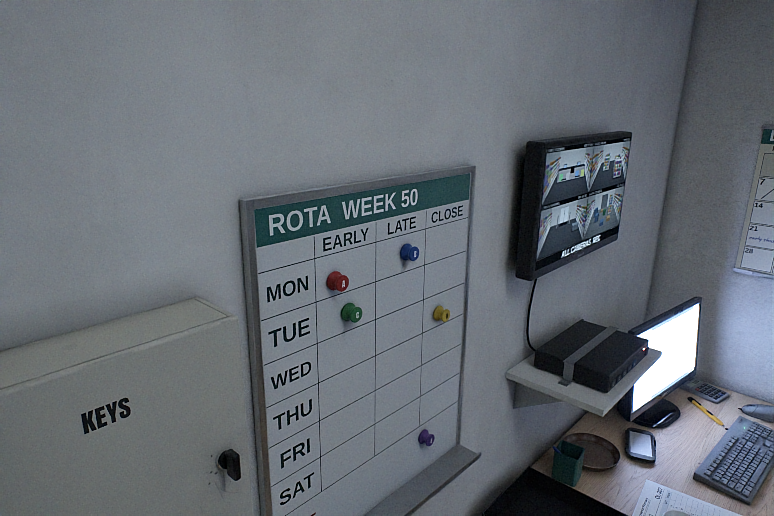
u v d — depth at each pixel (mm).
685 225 2114
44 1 525
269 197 744
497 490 1544
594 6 1367
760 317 2005
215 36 658
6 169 530
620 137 1475
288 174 780
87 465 551
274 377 823
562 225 1317
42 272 572
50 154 555
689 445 1781
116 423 564
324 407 919
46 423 513
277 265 783
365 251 914
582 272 1673
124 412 568
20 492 509
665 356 1867
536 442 1685
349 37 810
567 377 1383
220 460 665
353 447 1000
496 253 1262
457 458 1239
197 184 680
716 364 2141
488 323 1304
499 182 1207
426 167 1007
